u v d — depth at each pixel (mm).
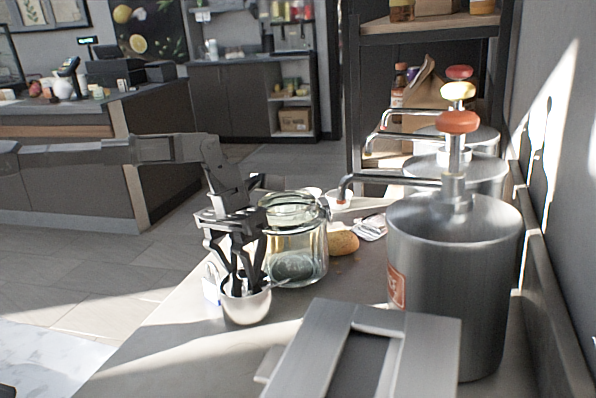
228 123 5065
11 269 2898
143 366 625
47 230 3413
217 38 5257
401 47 2354
